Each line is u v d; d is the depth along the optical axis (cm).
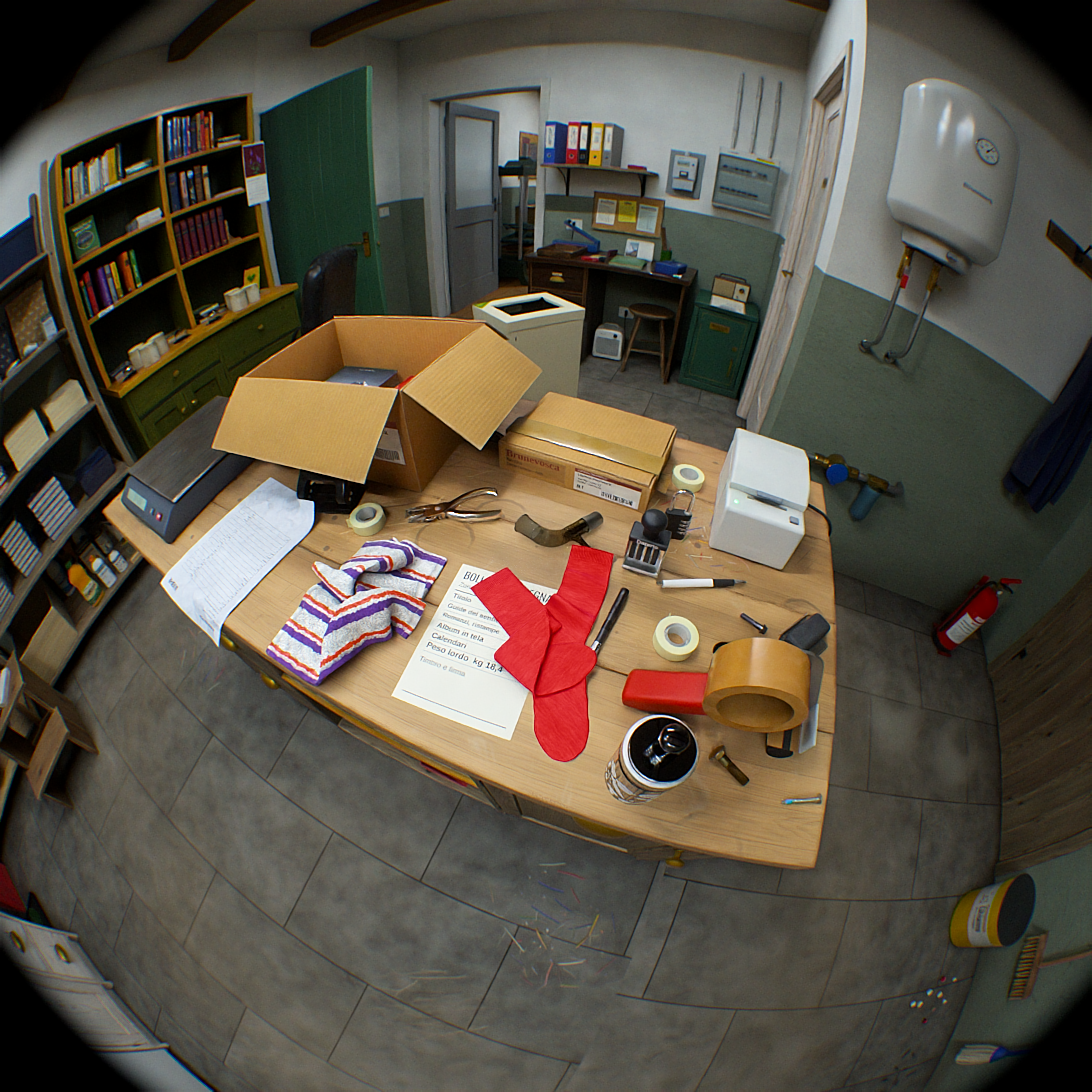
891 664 141.4
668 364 265.4
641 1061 53.6
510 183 394.7
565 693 47.1
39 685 73.0
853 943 71.8
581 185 229.2
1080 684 71.3
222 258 157.0
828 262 92.8
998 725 115.0
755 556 60.5
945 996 40.7
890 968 60.5
